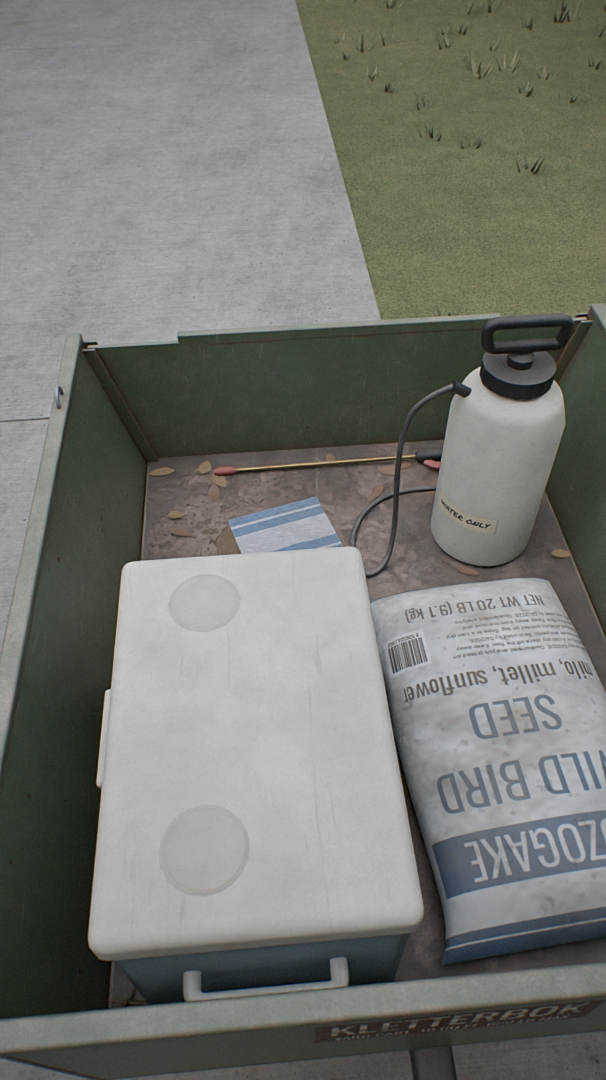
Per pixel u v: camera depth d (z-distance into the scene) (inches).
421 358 58.42
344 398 60.68
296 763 31.79
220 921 27.83
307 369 58.33
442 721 43.19
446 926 38.18
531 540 57.30
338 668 34.77
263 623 36.46
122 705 33.67
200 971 30.97
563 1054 50.84
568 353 58.65
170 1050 31.58
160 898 28.37
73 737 40.76
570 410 58.54
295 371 58.38
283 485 61.47
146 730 32.86
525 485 49.33
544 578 54.91
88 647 45.01
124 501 56.43
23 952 32.30
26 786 35.36
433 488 60.59
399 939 30.07
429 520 58.76
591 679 45.16
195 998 30.14
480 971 38.50
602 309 56.32
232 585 37.90
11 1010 30.67
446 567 55.70
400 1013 27.17
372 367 58.67
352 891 28.45
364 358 58.00
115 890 28.58
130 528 56.37
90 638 45.55
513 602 47.97
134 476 59.87
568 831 39.32
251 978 32.53
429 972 38.50
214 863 29.16
